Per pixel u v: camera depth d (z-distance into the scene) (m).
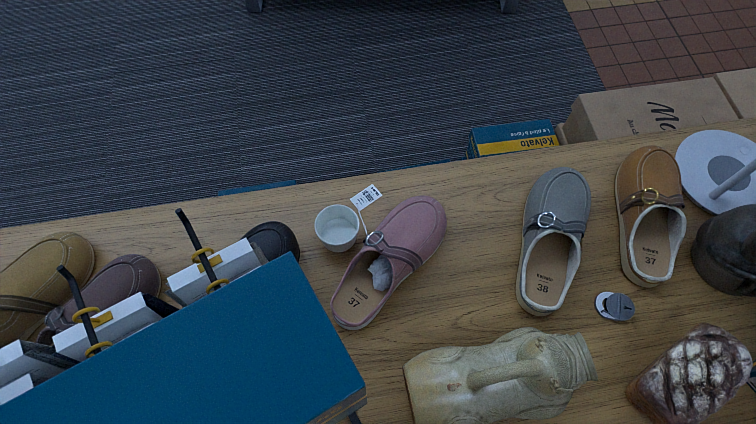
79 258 0.773
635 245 0.803
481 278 0.808
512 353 0.646
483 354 0.657
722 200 0.857
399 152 1.862
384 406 0.720
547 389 0.607
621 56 2.082
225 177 1.809
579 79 2.025
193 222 0.851
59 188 1.786
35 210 1.746
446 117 1.935
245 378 0.300
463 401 0.617
